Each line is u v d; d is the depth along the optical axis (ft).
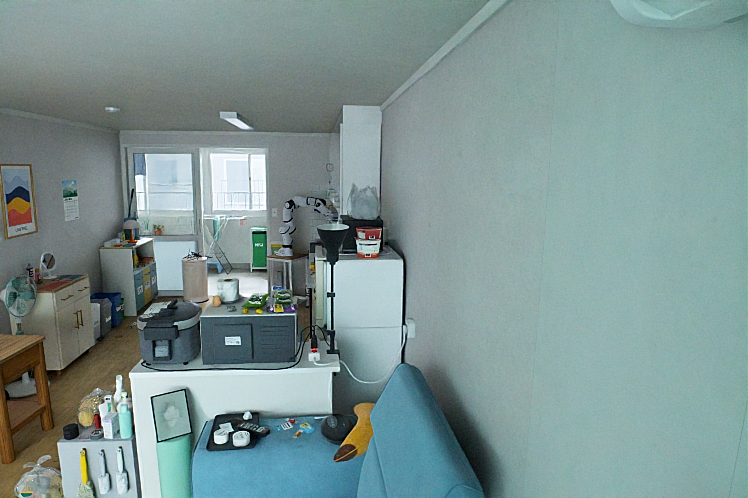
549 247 3.457
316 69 7.642
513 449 4.093
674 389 2.221
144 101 11.343
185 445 6.796
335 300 8.632
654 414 2.356
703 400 2.044
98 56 6.722
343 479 6.367
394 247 10.268
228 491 6.186
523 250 3.896
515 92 4.014
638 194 2.479
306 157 21.084
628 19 1.907
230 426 6.840
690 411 2.118
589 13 2.893
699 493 2.052
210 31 5.524
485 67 4.713
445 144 6.204
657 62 2.314
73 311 13.524
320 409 7.468
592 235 2.909
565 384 3.233
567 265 3.207
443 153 6.305
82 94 10.205
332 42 5.997
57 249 15.030
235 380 7.218
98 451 7.124
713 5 1.656
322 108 12.537
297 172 21.146
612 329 2.711
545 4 3.453
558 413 3.325
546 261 3.504
